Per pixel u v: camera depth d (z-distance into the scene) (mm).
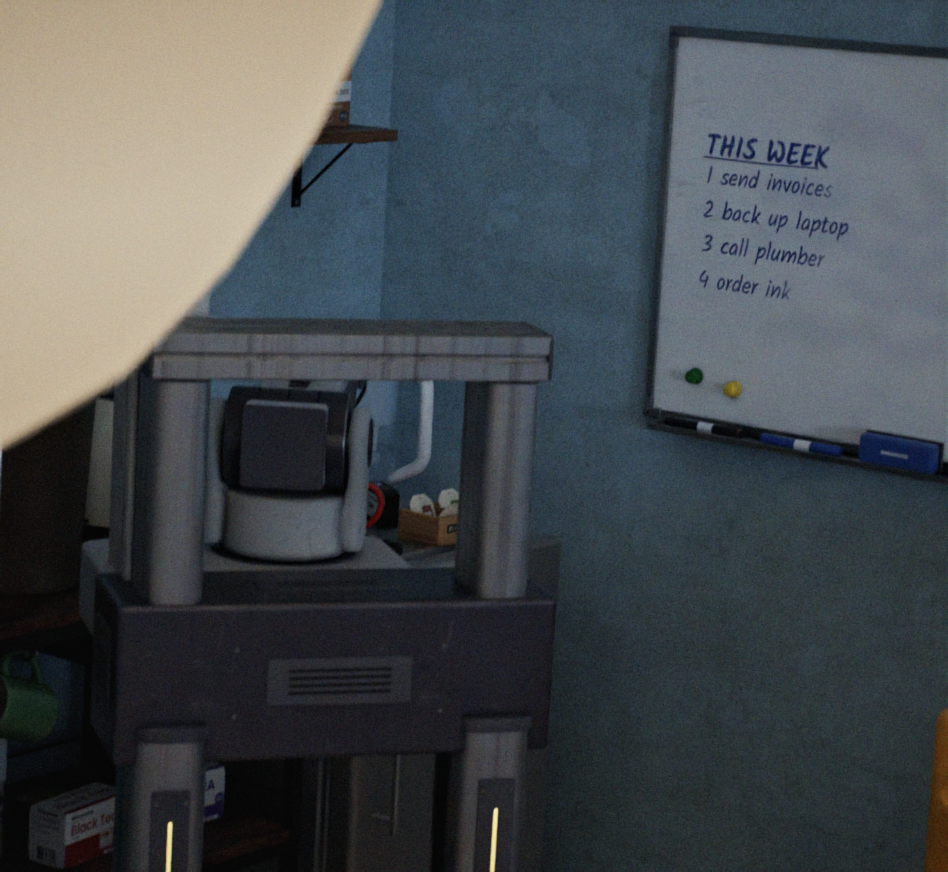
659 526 4366
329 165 4403
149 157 620
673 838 4414
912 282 4032
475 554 2969
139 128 612
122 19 592
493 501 2950
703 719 4354
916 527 4086
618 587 4427
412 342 2886
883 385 4079
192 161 632
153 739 2874
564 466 4467
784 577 4235
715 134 4209
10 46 581
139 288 652
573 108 4382
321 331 2879
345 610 2919
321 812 4006
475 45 4487
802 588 4217
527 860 4322
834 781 4219
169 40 604
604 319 4389
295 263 4481
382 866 4033
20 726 3532
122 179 619
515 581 2973
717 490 4293
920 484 4075
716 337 4247
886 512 4115
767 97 4148
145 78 605
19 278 621
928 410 4038
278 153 667
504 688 2987
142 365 2843
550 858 4569
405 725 2962
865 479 4130
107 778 4153
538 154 4433
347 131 4308
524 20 4422
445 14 4517
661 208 4279
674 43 4231
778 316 4176
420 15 4549
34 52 585
